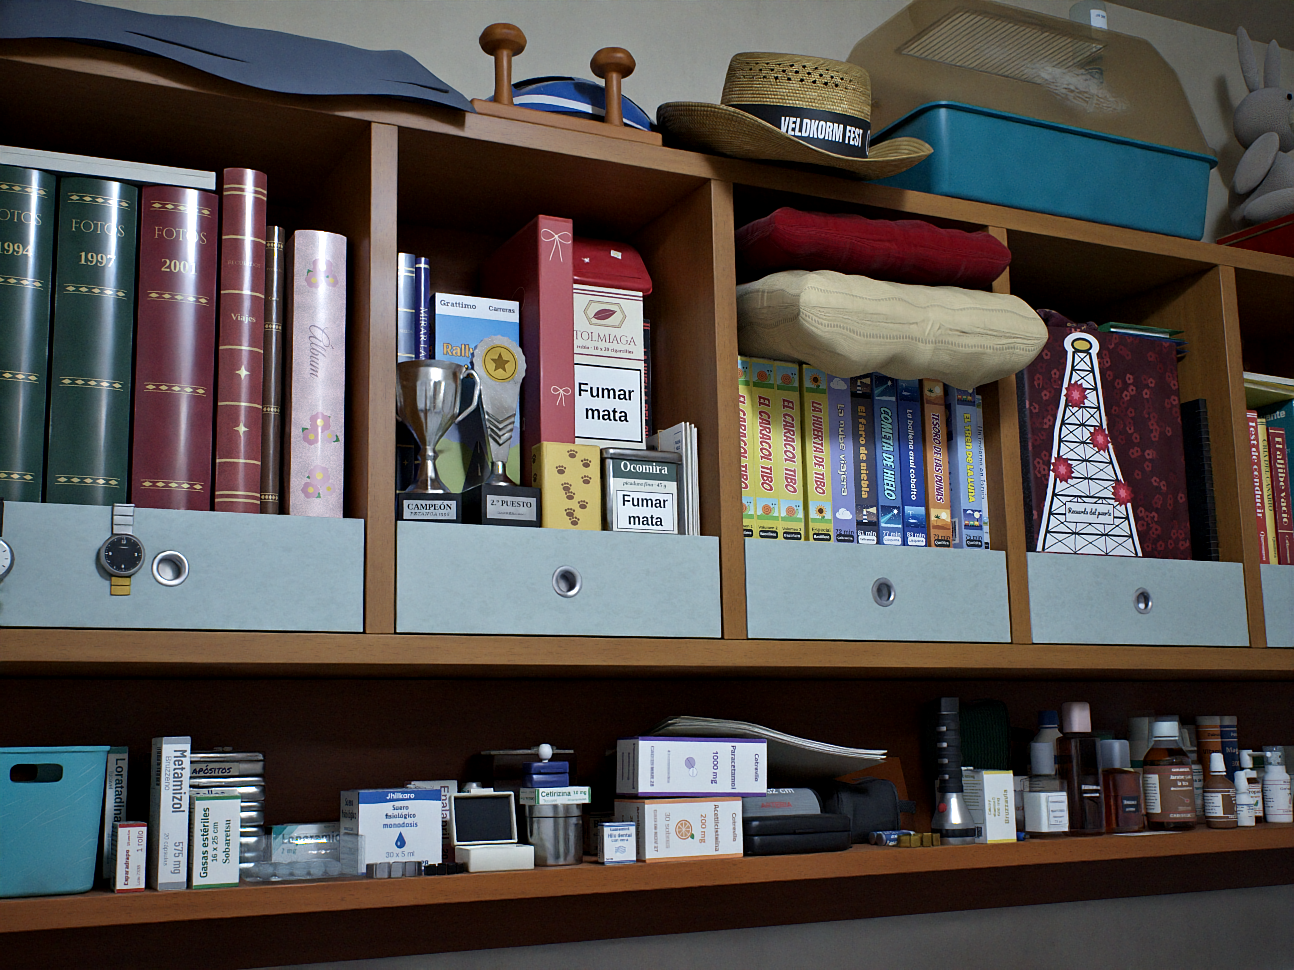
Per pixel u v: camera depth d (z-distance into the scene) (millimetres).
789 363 1687
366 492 1410
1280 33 2453
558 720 1725
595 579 1499
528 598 1464
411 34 1801
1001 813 1737
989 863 1703
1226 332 1952
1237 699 2201
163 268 1391
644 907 1736
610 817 1704
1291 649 1913
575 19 1905
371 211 1453
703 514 1607
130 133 1485
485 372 1546
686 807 1561
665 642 1521
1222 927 2146
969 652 1687
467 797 1536
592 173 1612
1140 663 1797
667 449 1646
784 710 1859
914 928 1917
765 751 1621
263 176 1449
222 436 1393
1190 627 1845
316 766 1595
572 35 1900
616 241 1829
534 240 1618
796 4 2066
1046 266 1960
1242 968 2150
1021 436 1832
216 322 1429
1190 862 2112
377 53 1474
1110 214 1880
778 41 2043
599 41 1916
